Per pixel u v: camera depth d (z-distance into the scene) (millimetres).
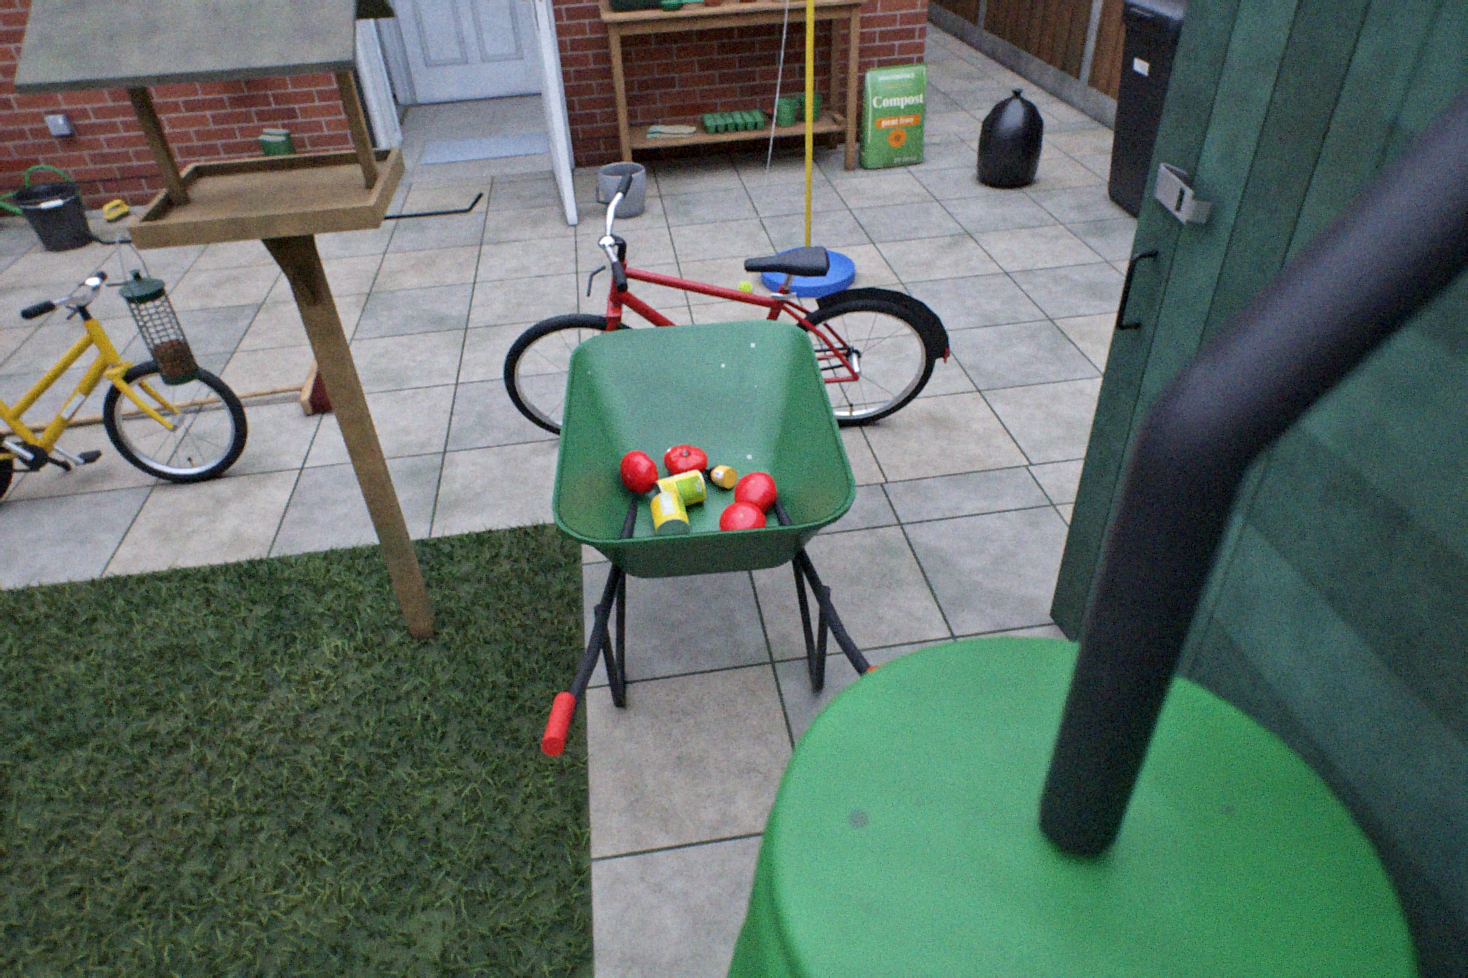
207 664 2325
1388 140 674
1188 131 1544
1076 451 2886
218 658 2340
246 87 4879
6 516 2863
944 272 3984
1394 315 382
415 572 2250
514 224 4669
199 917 1772
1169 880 600
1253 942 571
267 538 2718
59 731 2170
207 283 4239
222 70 1392
